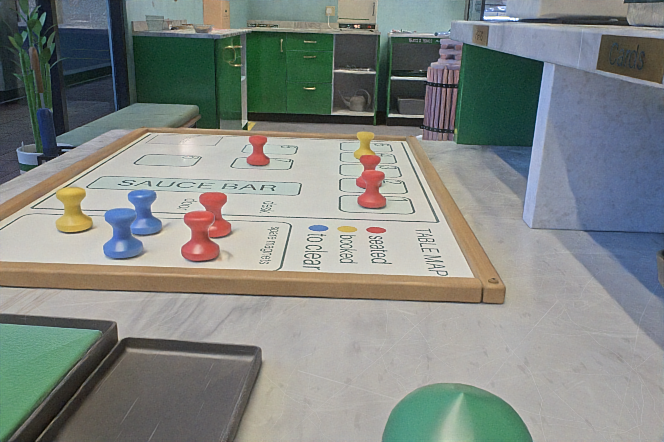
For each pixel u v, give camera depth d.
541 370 0.267
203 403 0.232
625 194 0.438
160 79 3.944
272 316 0.307
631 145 0.427
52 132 2.154
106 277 0.325
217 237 0.393
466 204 0.502
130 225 0.355
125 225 0.351
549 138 0.426
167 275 0.325
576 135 0.425
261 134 0.715
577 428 0.230
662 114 0.420
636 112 0.420
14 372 0.229
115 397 0.234
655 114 0.420
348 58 6.133
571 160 0.431
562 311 0.322
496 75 0.712
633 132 0.424
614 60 0.284
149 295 0.325
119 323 0.295
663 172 0.432
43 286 0.328
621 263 0.389
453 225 0.417
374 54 6.117
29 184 0.518
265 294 0.327
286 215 0.440
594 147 0.428
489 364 0.270
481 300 0.331
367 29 5.687
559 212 0.443
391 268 0.353
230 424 0.212
